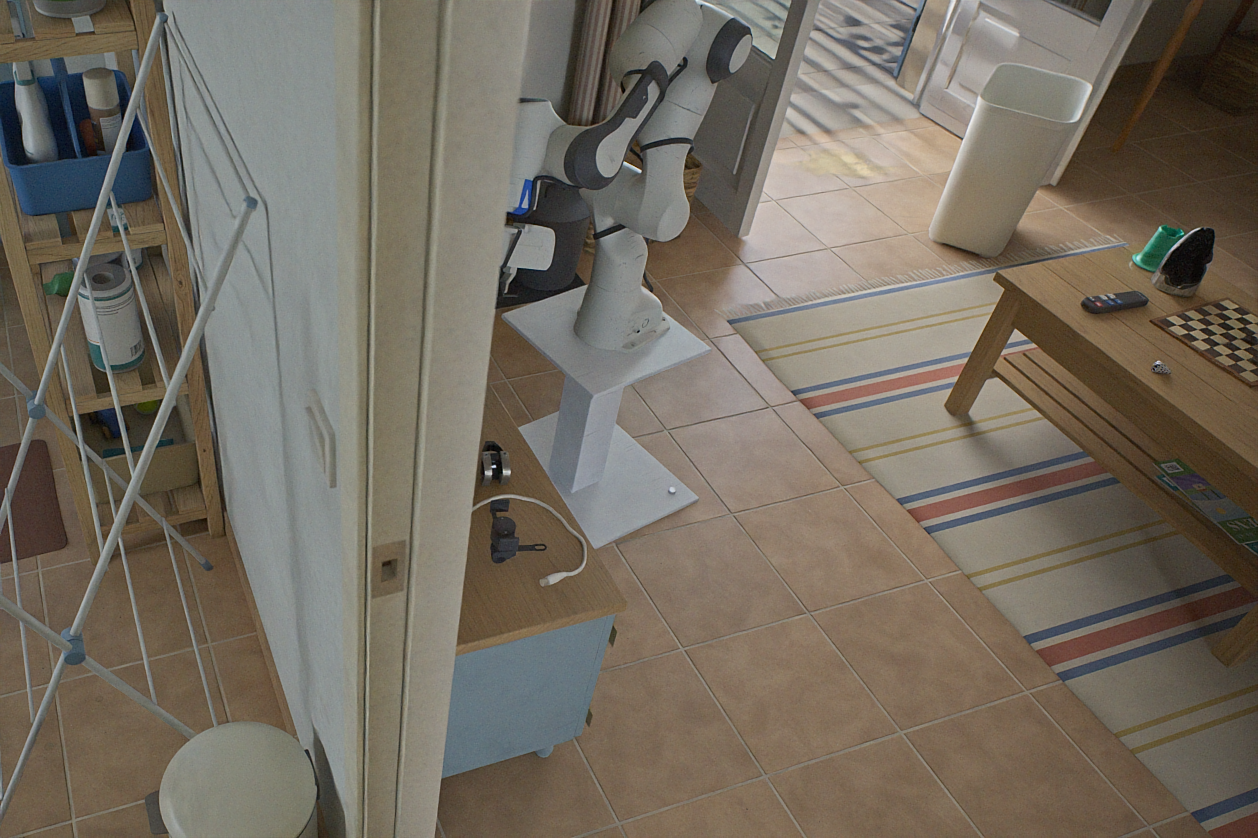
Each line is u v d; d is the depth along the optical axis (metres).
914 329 3.205
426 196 0.786
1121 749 2.174
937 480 2.730
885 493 2.696
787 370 3.043
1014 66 3.433
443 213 0.780
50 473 2.661
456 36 0.687
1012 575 2.502
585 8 3.503
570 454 2.589
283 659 2.008
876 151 4.040
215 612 2.364
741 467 2.750
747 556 2.528
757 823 2.033
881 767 2.128
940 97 4.166
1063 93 3.401
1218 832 2.042
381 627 1.149
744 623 2.382
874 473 2.742
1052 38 3.691
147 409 2.611
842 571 2.502
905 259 3.495
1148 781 2.122
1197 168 4.014
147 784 2.058
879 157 4.006
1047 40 3.710
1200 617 2.426
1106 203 3.801
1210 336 2.458
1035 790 2.100
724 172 3.562
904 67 4.418
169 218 1.904
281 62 0.966
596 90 3.539
